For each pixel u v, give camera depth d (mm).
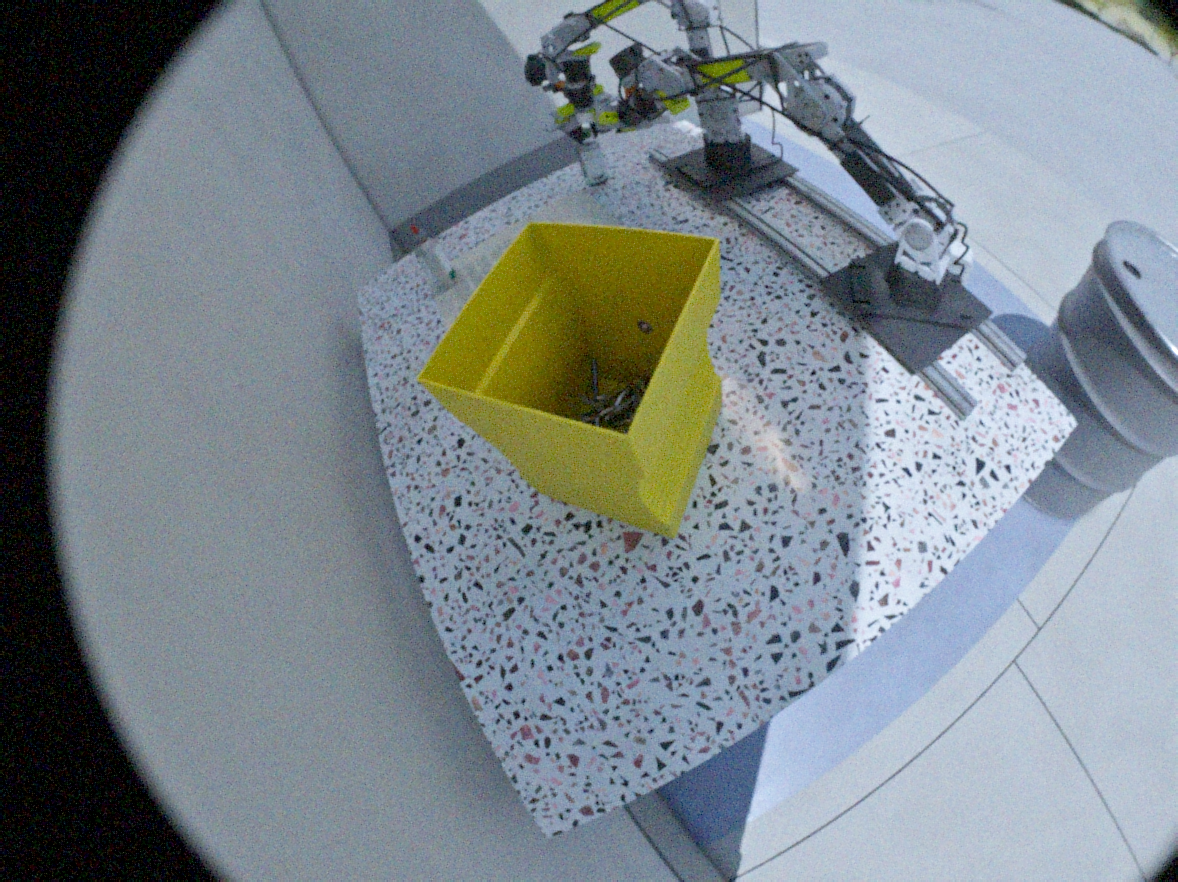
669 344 356
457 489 658
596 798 447
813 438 637
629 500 482
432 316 848
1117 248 800
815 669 499
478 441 693
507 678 525
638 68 587
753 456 634
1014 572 1264
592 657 532
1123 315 747
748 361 707
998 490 567
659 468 488
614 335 602
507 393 489
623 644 537
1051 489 1237
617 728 489
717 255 418
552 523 619
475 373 449
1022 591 1230
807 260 757
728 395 683
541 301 513
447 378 411
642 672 519
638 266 475
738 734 473
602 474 427
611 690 511
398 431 723
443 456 688
